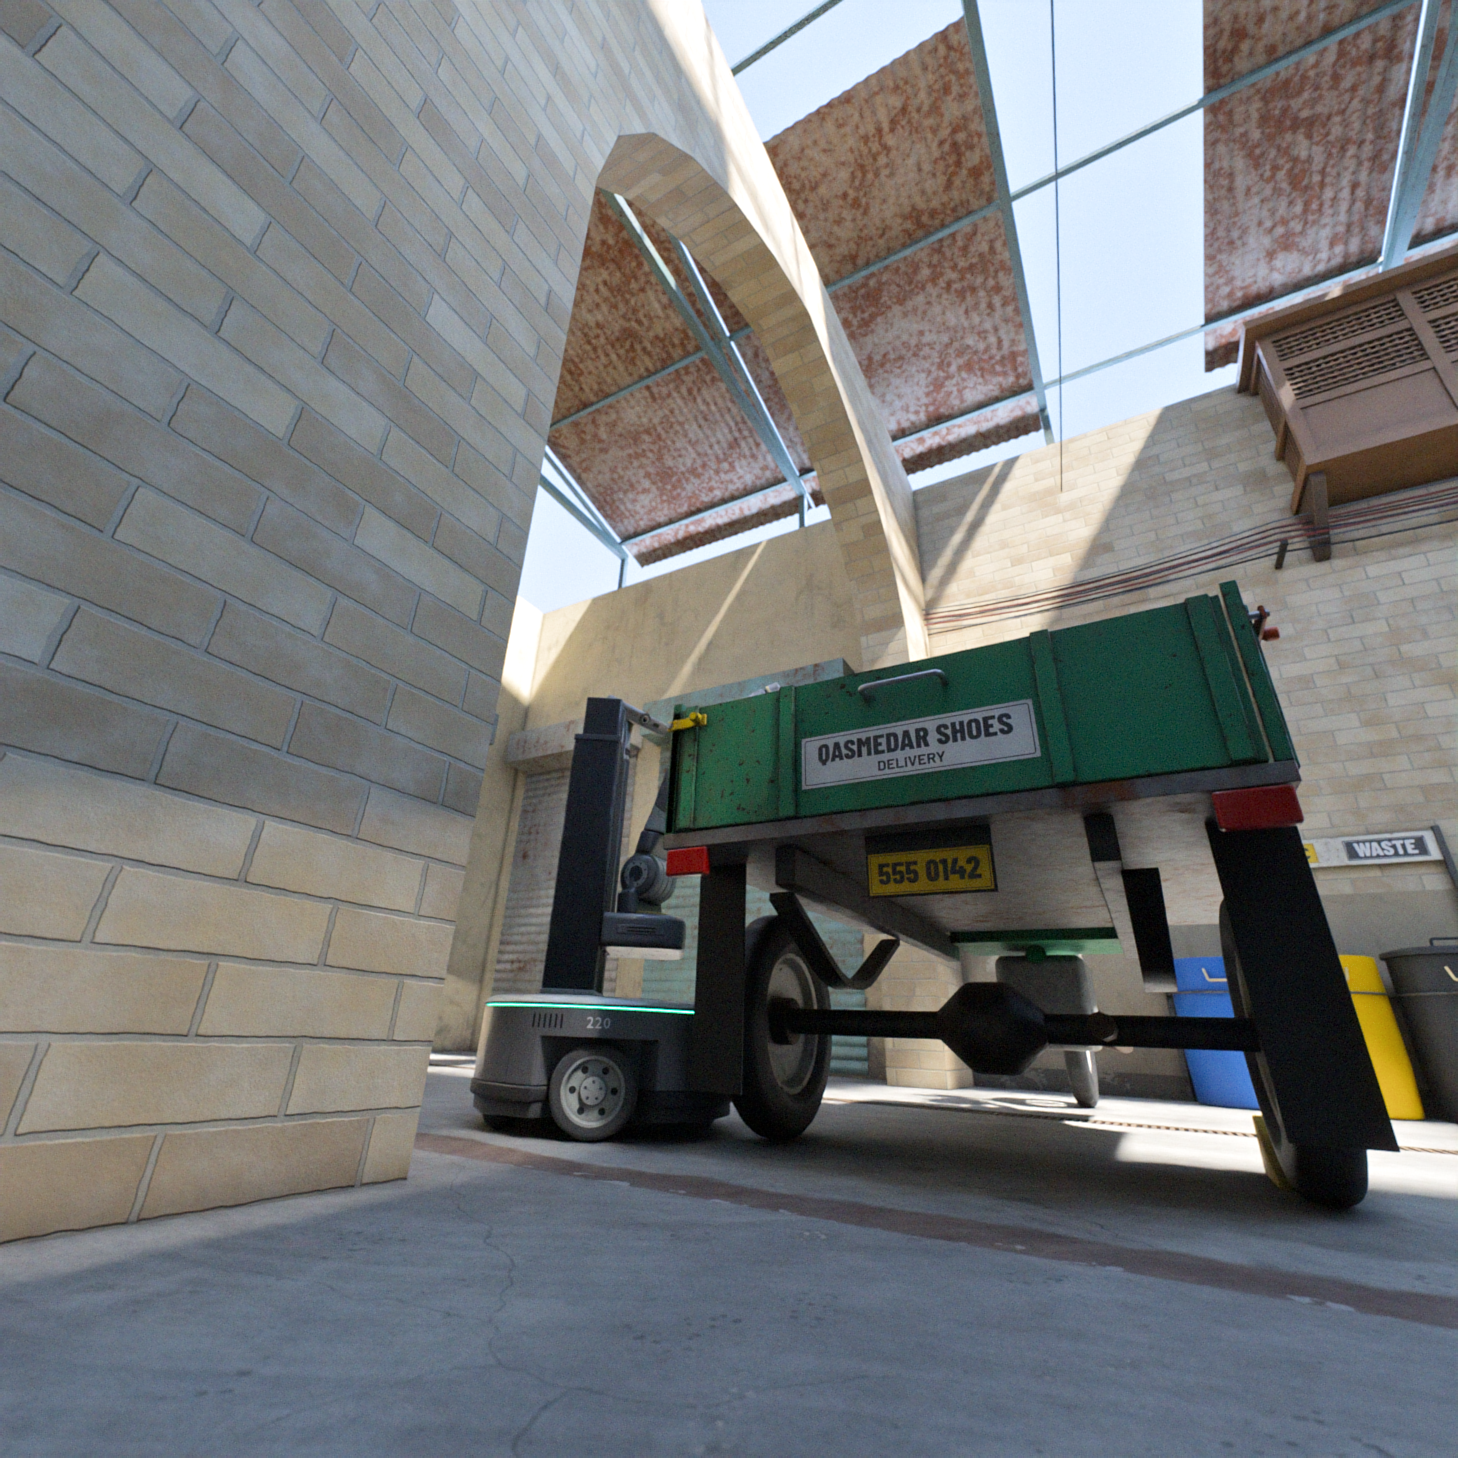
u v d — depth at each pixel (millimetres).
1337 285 4498
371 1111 918
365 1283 567
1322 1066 902
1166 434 4697
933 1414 404
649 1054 1417
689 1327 509
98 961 704
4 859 658
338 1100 884
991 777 1097
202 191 940
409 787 1055
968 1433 386
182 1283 550
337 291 1101
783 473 5986
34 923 668
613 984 5248
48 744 700
